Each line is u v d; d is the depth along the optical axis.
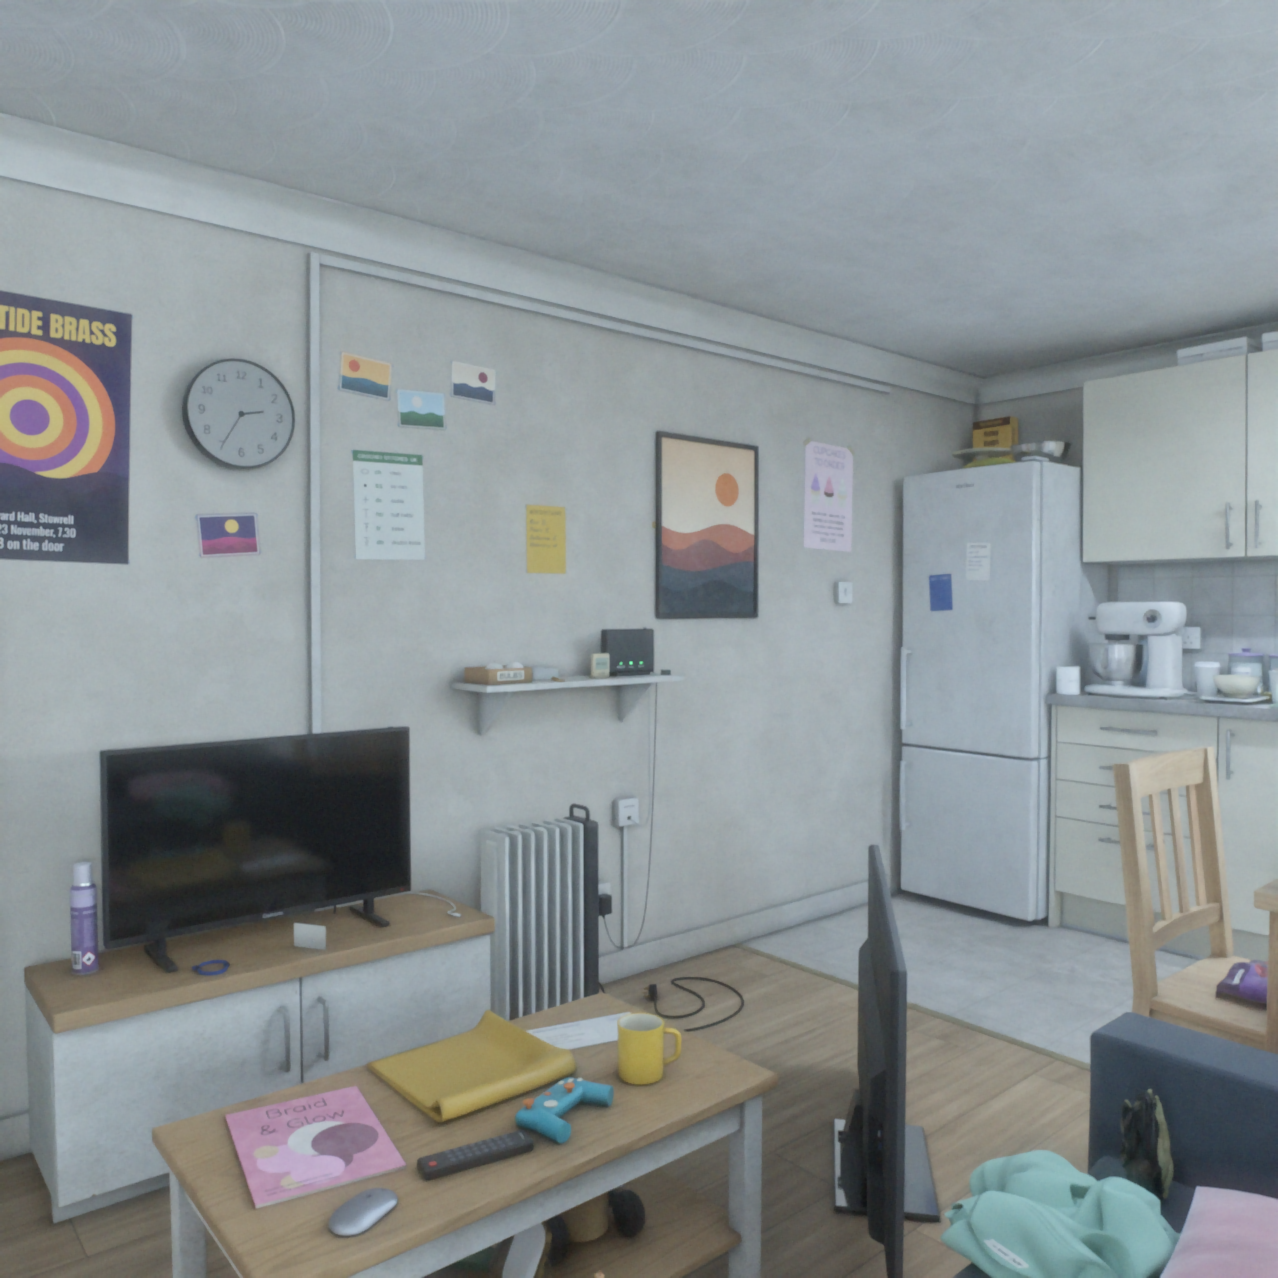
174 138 2.220
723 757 3.648
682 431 3.494
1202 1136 1.381
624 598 3.338
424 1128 1.557
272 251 2.567
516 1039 1.824
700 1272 1.841
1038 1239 1.129
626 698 3.304
